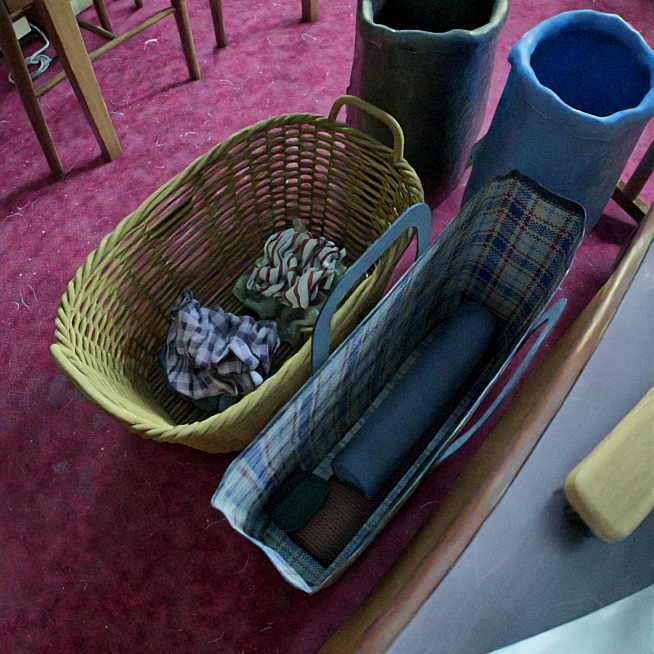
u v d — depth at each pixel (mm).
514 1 1330
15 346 879
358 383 696
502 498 295
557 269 616
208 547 735
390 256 638
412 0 774
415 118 728
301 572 718
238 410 559
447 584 275
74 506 760
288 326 845
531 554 280
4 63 1261
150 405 748
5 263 957
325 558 667
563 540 282
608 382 323
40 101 1168
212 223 807
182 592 707
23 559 723
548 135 572
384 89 695
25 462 789
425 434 734
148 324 807
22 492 768
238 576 717
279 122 750
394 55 641
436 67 651
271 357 786
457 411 814
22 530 742
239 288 849
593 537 281
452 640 261
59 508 758
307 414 555
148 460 791
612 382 323
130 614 692
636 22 1314
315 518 681
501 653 256
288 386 634
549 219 575
